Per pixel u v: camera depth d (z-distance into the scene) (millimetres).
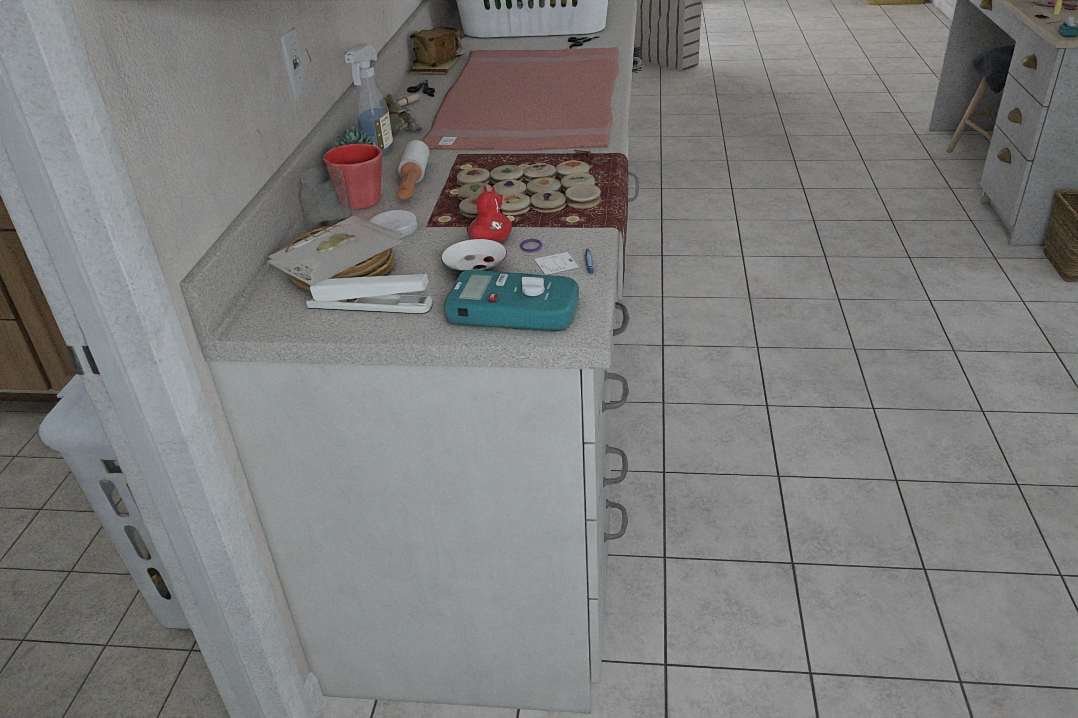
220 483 1385
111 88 1104
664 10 5020
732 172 3929
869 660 1864
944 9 5777
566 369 1295
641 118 4528
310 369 1345
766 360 2758
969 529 2149
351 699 1847
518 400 1338
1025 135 3106
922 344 2788
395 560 1581
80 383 1787
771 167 3952
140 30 1164
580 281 1417
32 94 1004
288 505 1526
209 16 1345
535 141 1902
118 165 1098
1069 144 3034
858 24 5727
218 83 1377
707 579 2062
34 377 2595
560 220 1596
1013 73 3219
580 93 2146
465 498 1472
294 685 1698
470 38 2601
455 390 1340
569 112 2042
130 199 1125
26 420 2688
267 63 1552
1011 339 2788
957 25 3920
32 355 2549
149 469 1327
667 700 1811
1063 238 3043
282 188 1568
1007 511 2191
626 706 1803
